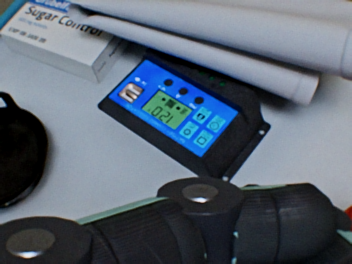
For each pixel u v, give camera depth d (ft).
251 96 1.022
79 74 1.248
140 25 1.047
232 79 1.052
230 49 0.974
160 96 1.090
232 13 0.894
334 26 0.805
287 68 0.930
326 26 0.807
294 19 0.843
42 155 1.082
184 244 0.281
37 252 0.234
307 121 1.095
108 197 1.043
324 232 0.314
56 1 1.334
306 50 0.816
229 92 1.032
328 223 0.316
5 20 1.402
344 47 0.773
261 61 0.948
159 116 1.058
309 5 0.977
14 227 0.264
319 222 0.314
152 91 1.093
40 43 1.236
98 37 1.218
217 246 0.303
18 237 0.249
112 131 1.146
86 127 1.163
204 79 1.061
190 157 1.001
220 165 1.016
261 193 0.326
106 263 0.248
